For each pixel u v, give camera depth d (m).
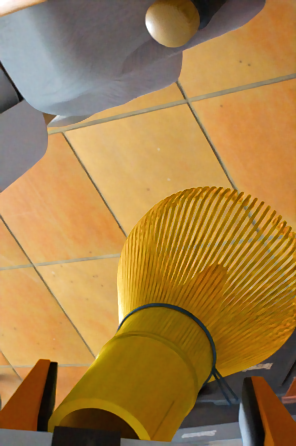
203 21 0.669
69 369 2.629
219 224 2.024
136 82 1.005
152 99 1.899
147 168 2.022
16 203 2.295
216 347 0.281
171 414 0.246
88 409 0.260
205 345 0.275
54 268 2.383
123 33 0.913
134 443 0.170
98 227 2.211
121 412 0.232
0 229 2.387
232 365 0.296
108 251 2.247
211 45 1.755
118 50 0.905
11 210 2.320
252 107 1.798
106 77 0.896
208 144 1.903
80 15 0.891
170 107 1.891
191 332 0.272
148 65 0.954
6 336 2.673
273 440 0.221
